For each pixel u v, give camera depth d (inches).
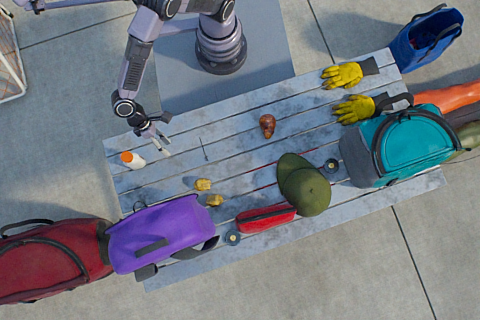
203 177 52.38
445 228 77.55
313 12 85.51
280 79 59.90
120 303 73.91
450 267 76.21
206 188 51.49
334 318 74.16
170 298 74.26
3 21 83.75
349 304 74.66
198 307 74.07
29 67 81.95
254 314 74.04
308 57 83.44
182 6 36.78
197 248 50.73
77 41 83.17
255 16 61.69
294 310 74.30
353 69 54.42
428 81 83.02
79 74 81.85
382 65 55.70
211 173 52.49
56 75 81.73
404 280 75.63
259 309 74.22
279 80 59.87
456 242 77.10
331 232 77.03
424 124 44.37
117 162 52.52
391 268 76.00
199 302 74.24
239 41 53.82
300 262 75.91
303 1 85.77
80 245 65.16
